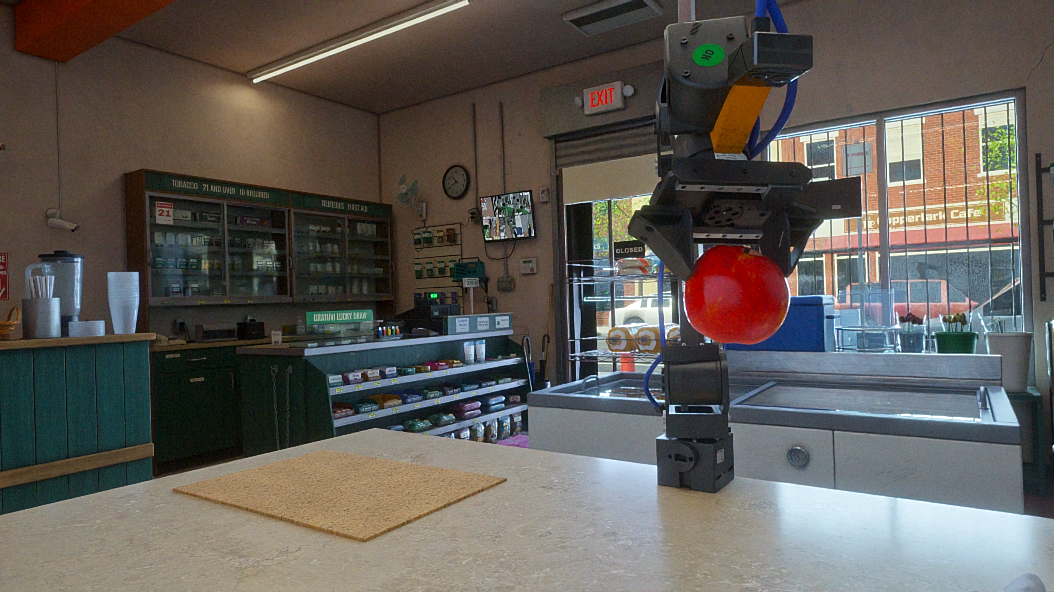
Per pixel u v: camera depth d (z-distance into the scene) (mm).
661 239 489
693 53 484
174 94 4969
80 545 742
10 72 4108
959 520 735
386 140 6658
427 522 783
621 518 776
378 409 3740
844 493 846
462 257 6103
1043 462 3420
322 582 622
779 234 504
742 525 740
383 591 599
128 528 795
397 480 960
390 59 5228
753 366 2334
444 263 6207
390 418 4048
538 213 5611
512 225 5647
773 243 513
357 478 978
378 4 4265
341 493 902
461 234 6106
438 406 4421
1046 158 3659
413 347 4235
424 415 4303
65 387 2114
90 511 869
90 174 4472
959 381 1984
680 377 863
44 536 776
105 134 4558
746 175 482
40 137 4233
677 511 795
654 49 4984
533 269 5615
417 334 4248
